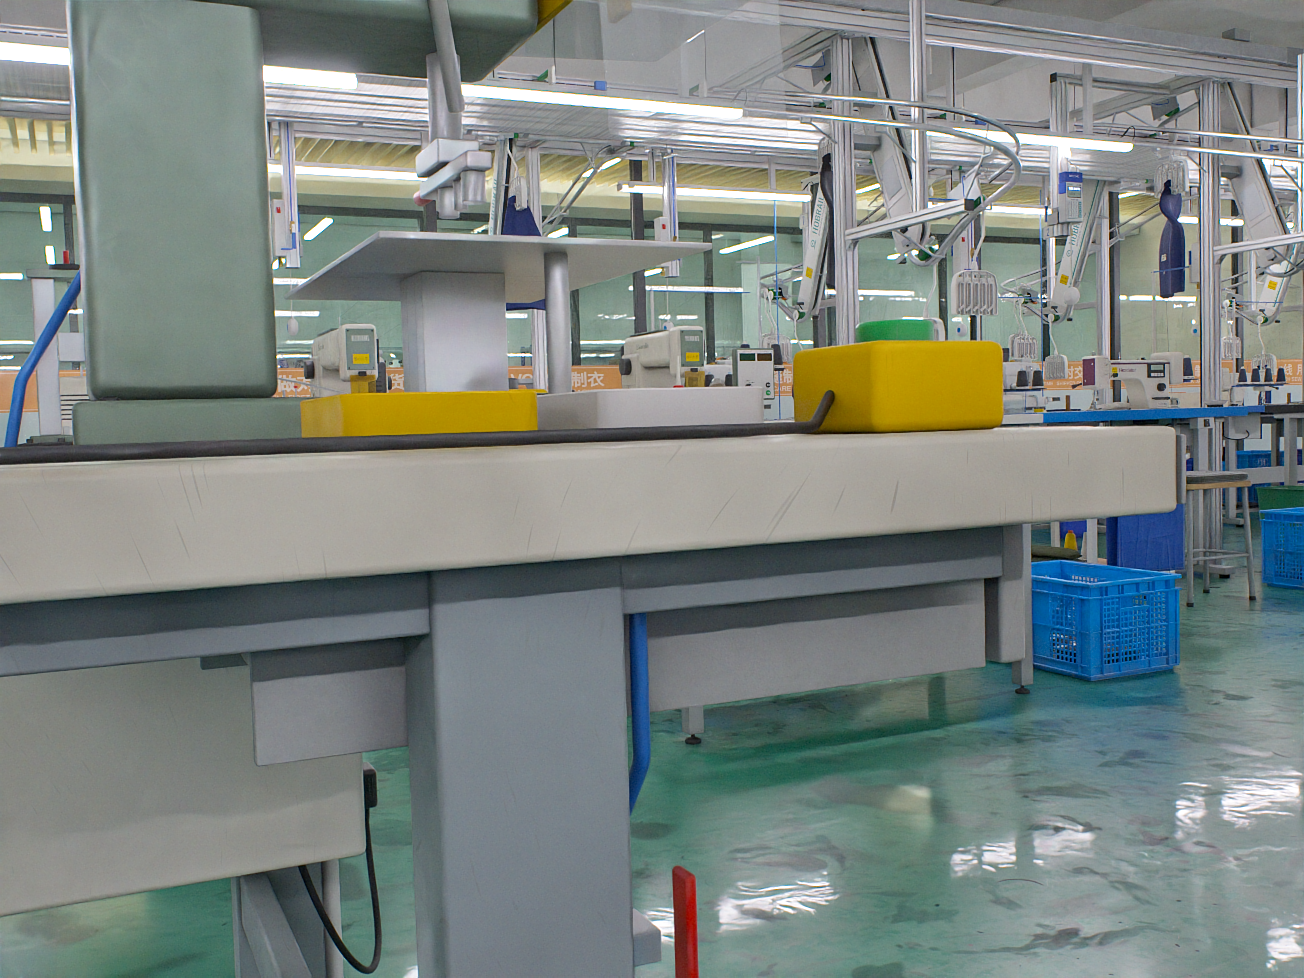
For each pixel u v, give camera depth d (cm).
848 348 61.6
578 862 50.0
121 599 43.0
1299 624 431.4
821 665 61.1
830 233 527.2
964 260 749.1
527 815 49.0
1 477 36.9
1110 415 516.1
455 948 48.0
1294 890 196.3
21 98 495.4
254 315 77.1
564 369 77.5
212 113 75.6
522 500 43.7
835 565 55.3
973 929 185.1
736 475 47.3
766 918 191.5
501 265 82.7
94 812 82.6
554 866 49.6
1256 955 173.5
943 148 637.0
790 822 236.6
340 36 82.3
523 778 48.9
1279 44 1051.8
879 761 276.4
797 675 60.5
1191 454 808.6
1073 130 618.3
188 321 75.5
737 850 222.1
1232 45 548.5
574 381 893.1
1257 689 335.1
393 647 52.1
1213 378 569.8
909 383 60.2
